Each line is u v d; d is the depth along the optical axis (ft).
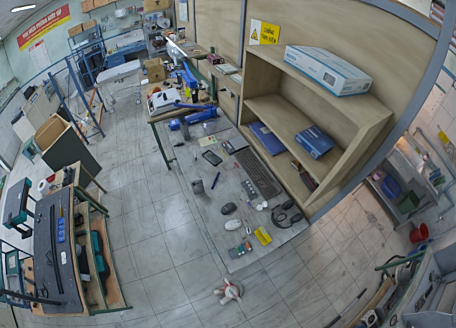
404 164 4.589
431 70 0.690
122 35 11.712
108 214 5.825
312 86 1.437
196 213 6.181
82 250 3.506
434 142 3.924
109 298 3.554
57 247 2.631
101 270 3.815
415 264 3.327
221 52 4.331
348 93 1.317
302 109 2.626
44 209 3.161
